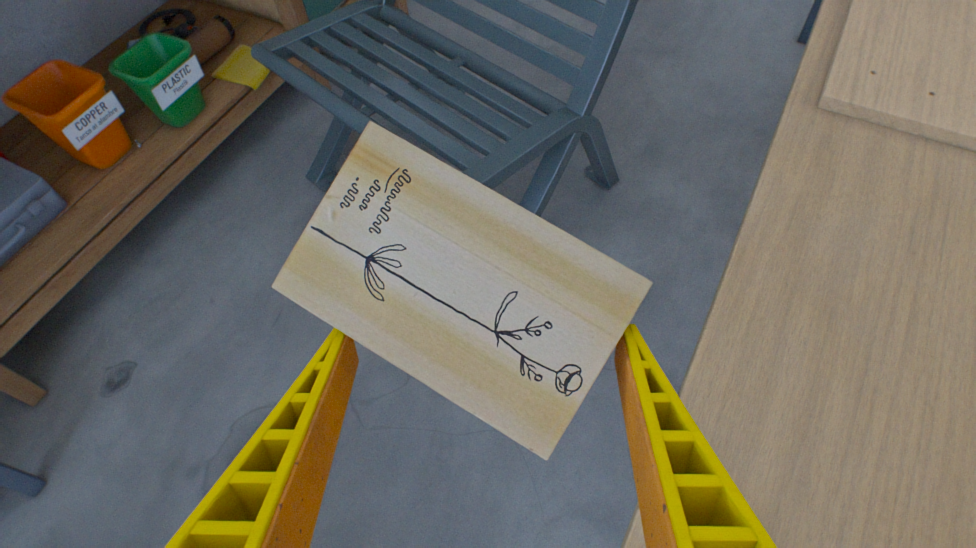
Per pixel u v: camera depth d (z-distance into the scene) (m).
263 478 0.128
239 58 1.674
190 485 1.277
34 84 1.376
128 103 1.599
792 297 0.492
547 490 1.239
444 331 0.164
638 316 1.454
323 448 0.150
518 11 1.312
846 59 0.628
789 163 0.573
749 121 1.803
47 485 1.290
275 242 1.630
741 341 0.472
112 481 1.289
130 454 1.320
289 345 1.453
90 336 1.492
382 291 0.167
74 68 1.372
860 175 0.560
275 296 1.533
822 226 0.530
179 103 1.481
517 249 0.163
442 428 1.322
